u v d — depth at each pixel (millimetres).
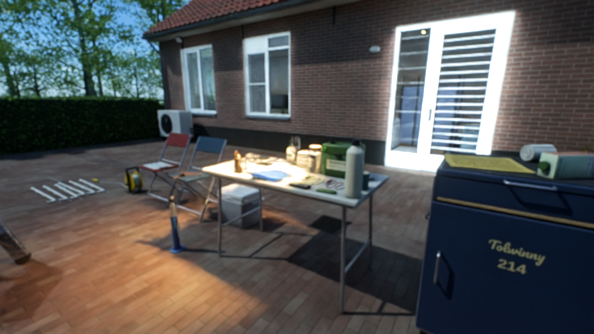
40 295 1666
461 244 1117
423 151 4757
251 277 1854
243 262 2026
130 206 3081
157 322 1471
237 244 2280
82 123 7102
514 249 1018
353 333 1411
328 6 5114
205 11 7125
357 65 5051
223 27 6624
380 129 5045
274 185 1579
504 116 3991
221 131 7509
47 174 4377
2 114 5878
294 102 5987
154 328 1432
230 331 1417
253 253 2147
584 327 948
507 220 1012
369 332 1418
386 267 1979
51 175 4321
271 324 1464
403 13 4461
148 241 2317
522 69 3779
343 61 5186
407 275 1889
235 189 2661
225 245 2263
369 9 4743
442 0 4135
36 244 2254
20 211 2918
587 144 3567
